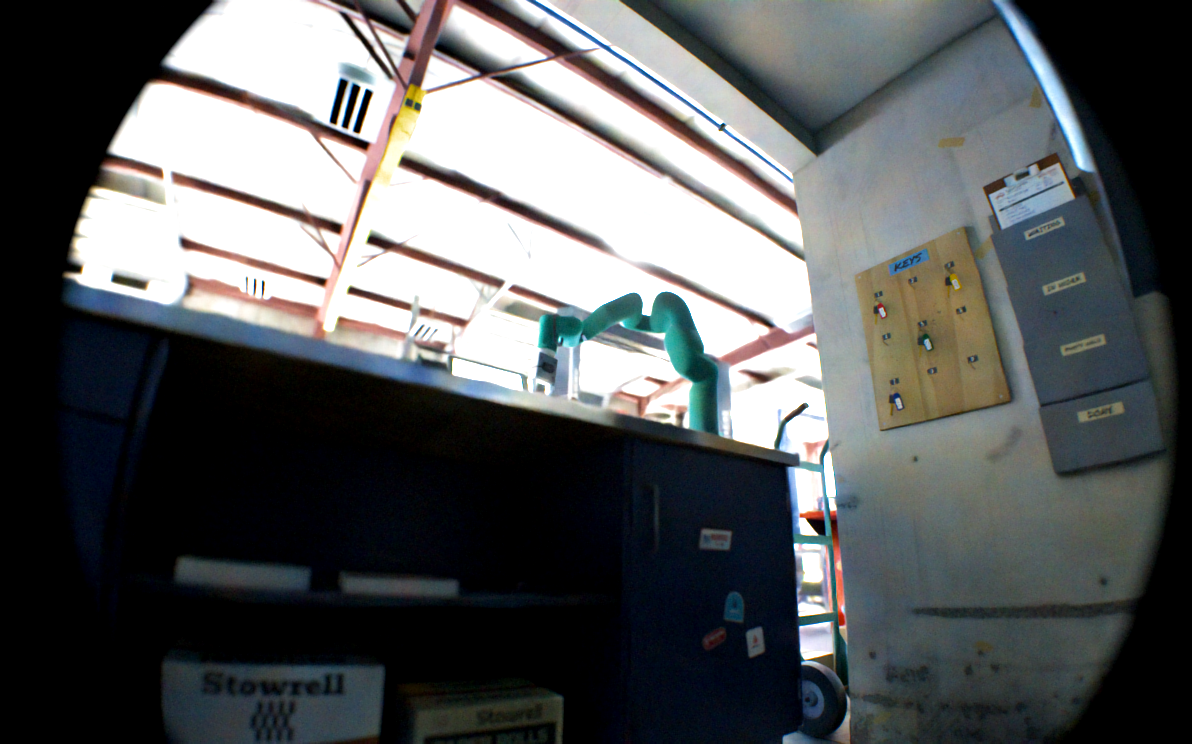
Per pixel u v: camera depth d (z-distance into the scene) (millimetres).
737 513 1410
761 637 1345
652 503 1231
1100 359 1069
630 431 1230
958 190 1513
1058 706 1010
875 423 1620
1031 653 1109
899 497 1503
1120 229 720
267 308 7904
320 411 1117
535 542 1526
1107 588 998
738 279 7972
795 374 10276
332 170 5533
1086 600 1034
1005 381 1299
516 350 9387
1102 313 1086
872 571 1521
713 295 8491
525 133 5291
